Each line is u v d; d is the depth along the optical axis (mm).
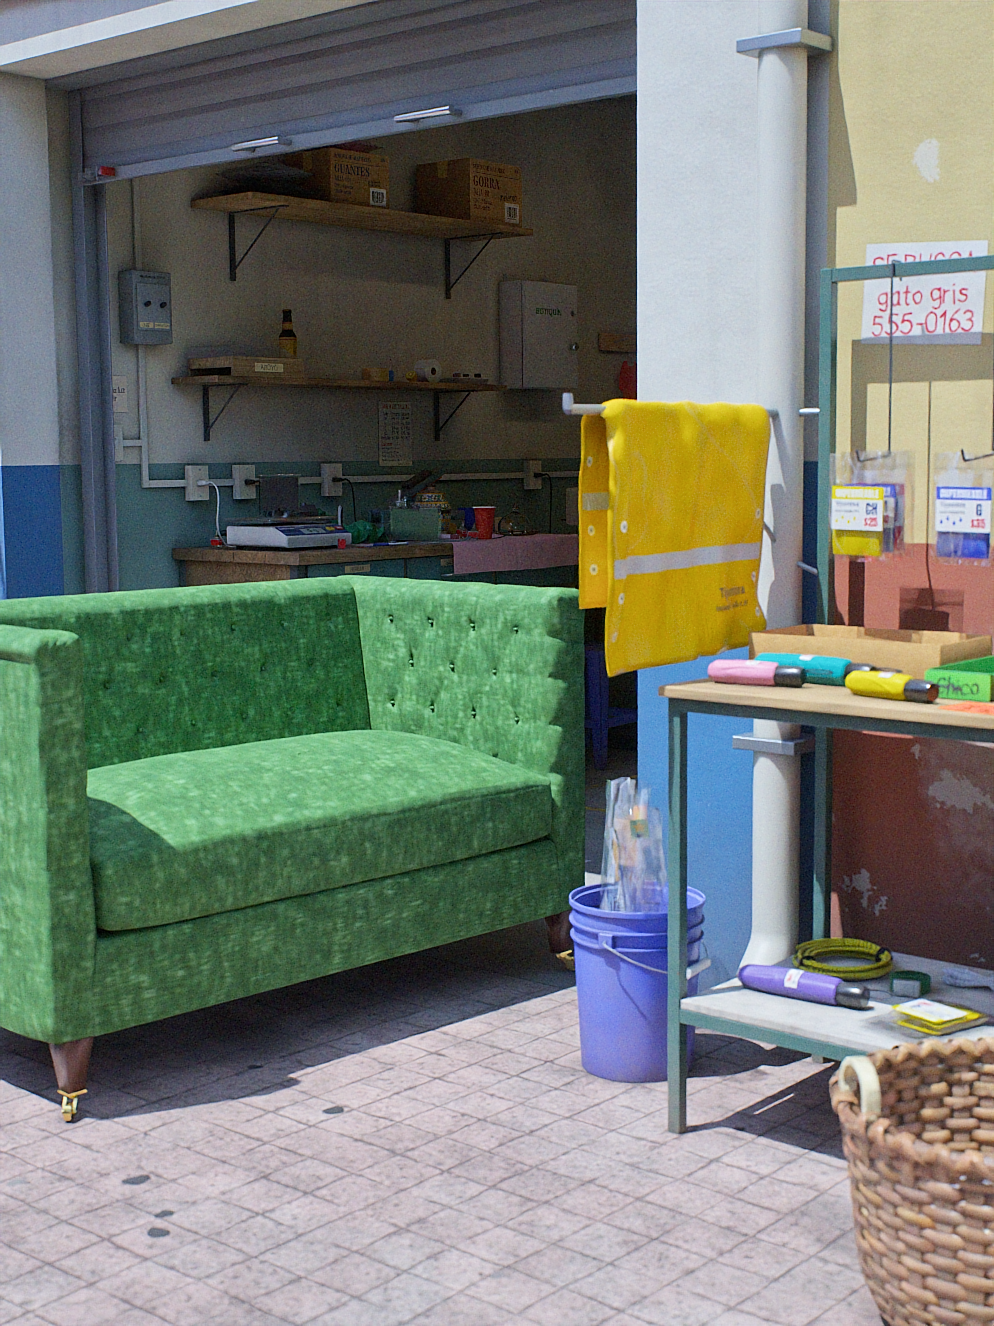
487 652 4159
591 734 7539
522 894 3996
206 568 5779
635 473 3065
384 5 4376
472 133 6792
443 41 4413
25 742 3161
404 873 3757
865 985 3193
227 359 5717
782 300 3372
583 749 4099
